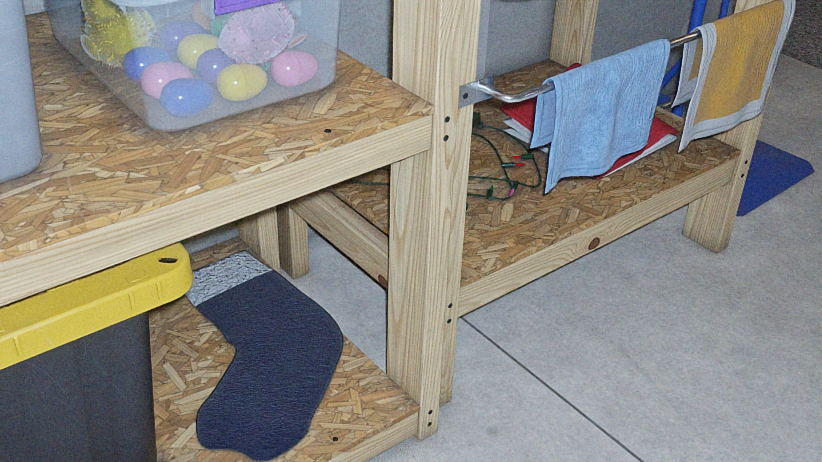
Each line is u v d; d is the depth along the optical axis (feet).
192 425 4.473
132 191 3.106
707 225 6.187
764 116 7.894
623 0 7.106
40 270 2.934
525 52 6.684
